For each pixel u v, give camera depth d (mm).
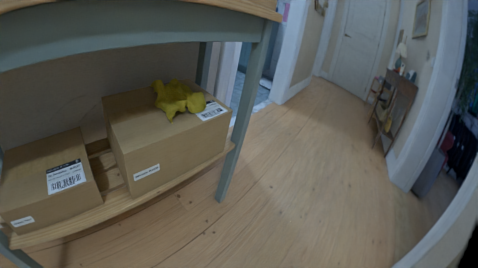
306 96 2195
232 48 869
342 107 2117
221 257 545
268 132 1353
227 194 828
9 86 264
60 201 244
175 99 513
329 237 585
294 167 1038
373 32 2285
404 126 931
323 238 588
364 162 1091
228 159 671
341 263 441
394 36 1874
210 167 973
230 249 578
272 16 422
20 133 318
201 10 300
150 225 619
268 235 638
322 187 886
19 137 316
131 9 216
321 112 1839
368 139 1431
